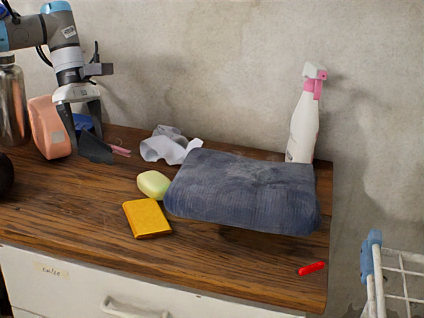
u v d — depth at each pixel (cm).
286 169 83.7
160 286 74.7
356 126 104.3
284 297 67.8
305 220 68.6
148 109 115.4
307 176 82.6
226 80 106.9
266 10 97.2
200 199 70.9
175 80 110.0
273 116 108.1
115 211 83.7
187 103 112.0
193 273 70.4
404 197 109.2
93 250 73.4
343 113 103.6
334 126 105.6
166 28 104.6
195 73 108.0
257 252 76.1
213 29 102.0
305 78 102.1
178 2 101.0
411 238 113.9
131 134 113.7
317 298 67.1
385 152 105.3
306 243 79.2
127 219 81.8
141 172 97.2
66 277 79.6
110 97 116.6
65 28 84.5
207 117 112.4
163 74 110.1
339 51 97.4
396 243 115.6
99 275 77.2
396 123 101.5
